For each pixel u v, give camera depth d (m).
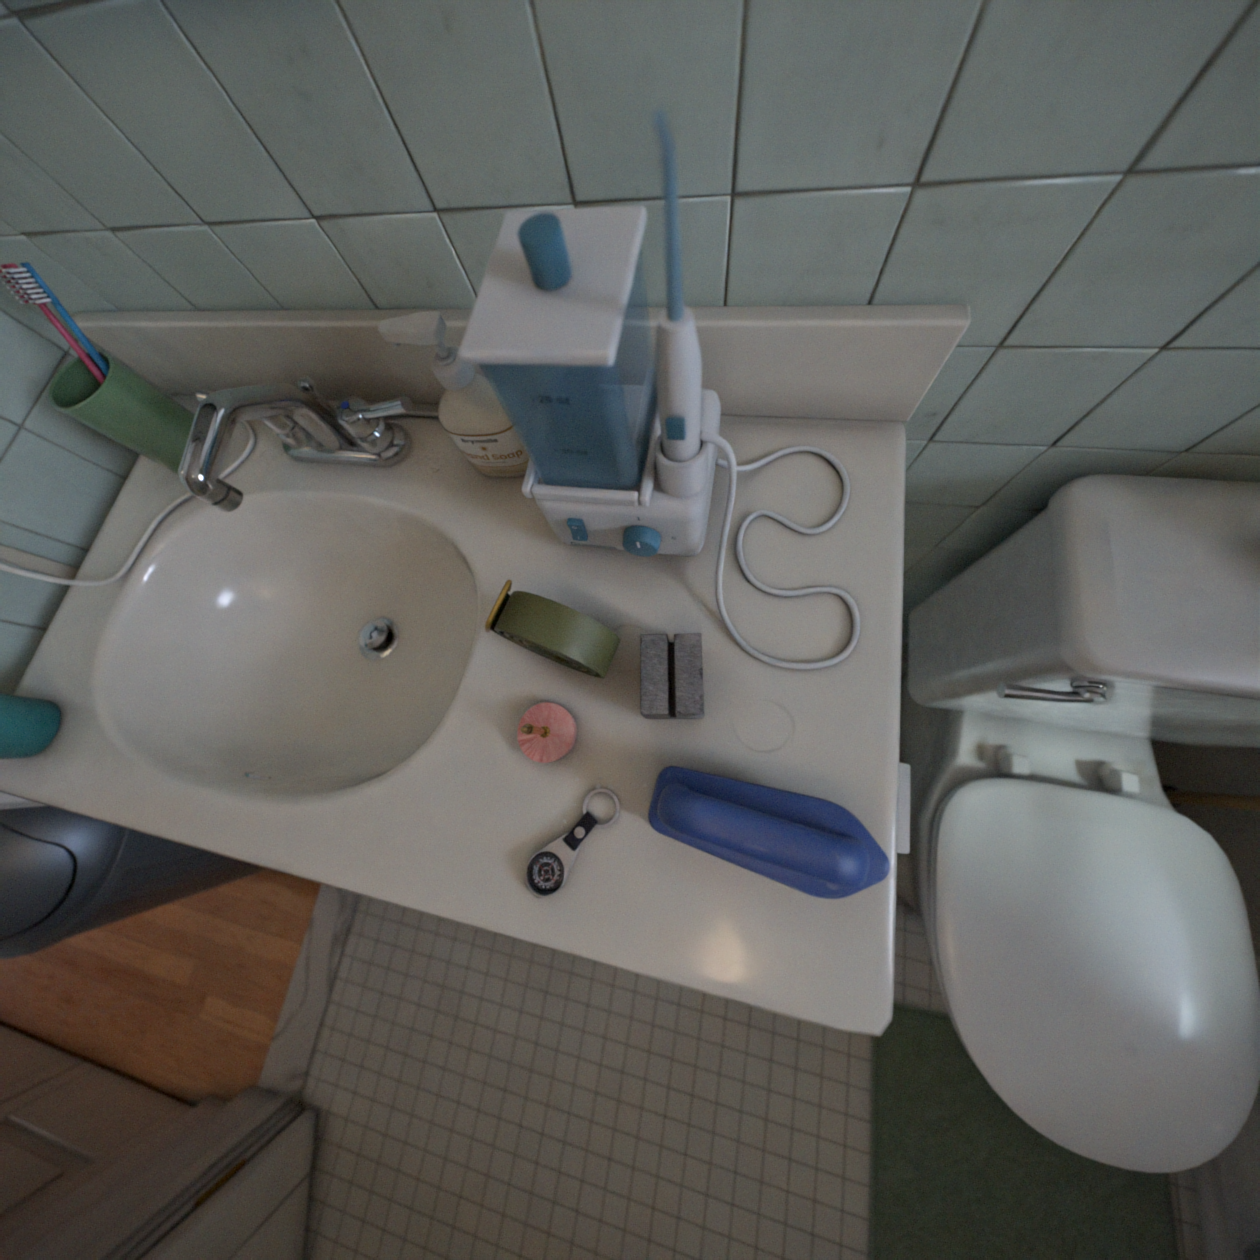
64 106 0.306
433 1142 0.994
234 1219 0.841
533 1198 0.940
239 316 0.442
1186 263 0.280
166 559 0.520
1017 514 0.541
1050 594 0.442
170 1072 1.116
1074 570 0.410
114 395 0.439
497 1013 1.045
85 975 1.217
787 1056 0.942
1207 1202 0.786
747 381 0.398
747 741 0.355
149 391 0.467
